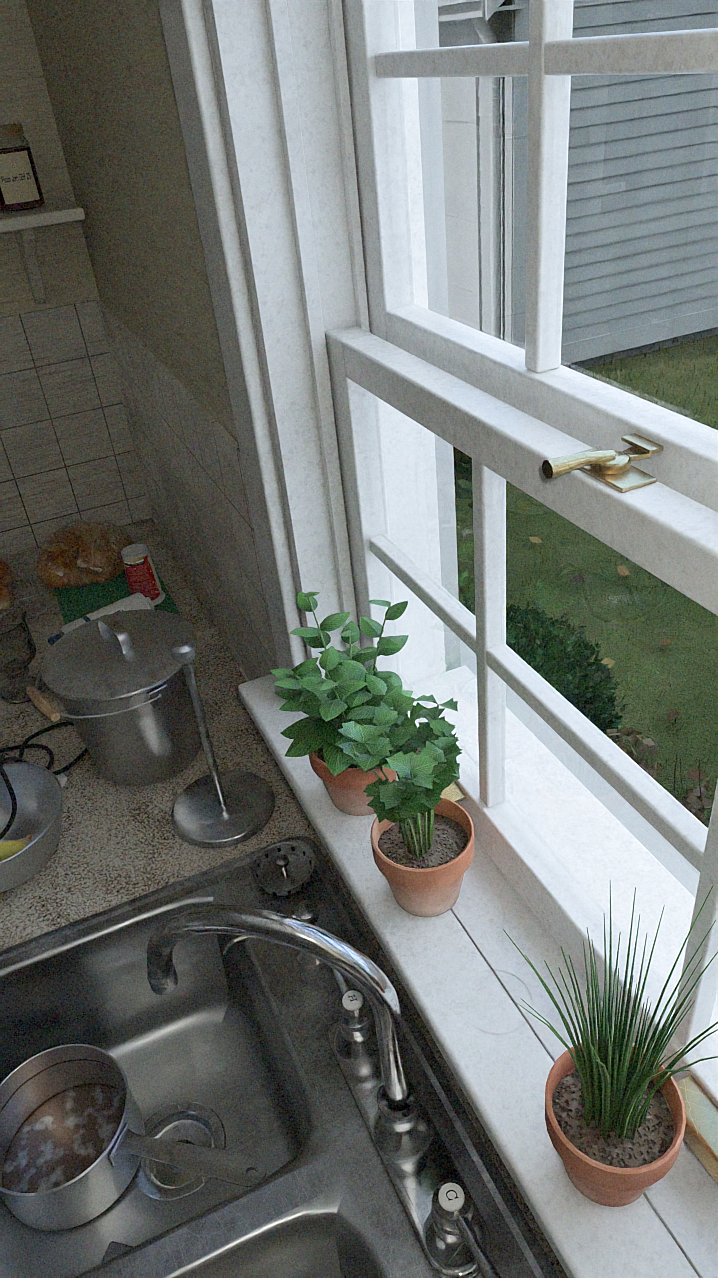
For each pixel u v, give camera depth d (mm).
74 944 1076
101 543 1794
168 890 1128
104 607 1613
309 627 951
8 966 1056
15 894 1151
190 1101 1108
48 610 1747
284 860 1107
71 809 1273
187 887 1131
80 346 1810
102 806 1272
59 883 1160
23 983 1066
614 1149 593
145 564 1678
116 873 1165
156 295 1252
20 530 1945
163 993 801
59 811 1139
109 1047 1165
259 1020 1106
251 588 1225
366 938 1041
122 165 1194
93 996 1122
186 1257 784
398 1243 778
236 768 1313
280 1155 1042
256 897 1108
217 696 1464
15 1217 1013
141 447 1839
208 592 1605
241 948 1074
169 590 1768
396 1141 820
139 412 1709
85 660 1213
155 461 1713
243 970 1113
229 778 1278
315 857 1151
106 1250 964
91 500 1978
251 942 1053
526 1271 751
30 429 1850
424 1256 768
